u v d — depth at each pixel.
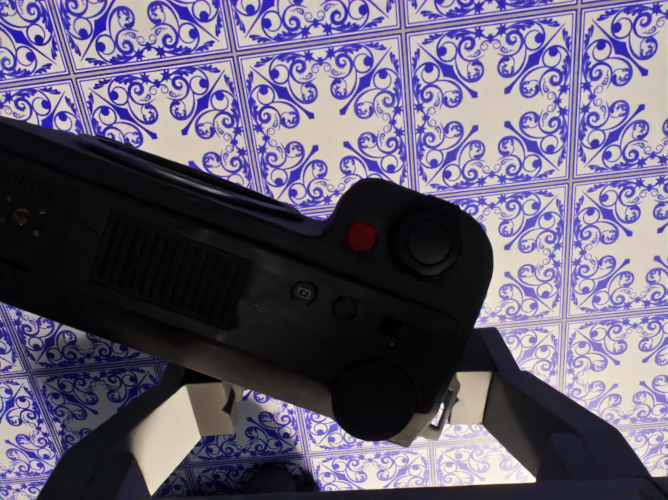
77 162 0.079
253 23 0.213
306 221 0.115
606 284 0.254
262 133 0.230
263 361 0.084
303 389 0.087
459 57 0.217
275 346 0.080
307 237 0.081
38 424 0.293
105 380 0.281
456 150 0.231
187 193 0.080
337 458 0.298
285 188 0.239
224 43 0.216
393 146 0.231
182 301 0.080
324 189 0.239
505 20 0.211
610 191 0.237
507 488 0.062
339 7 0.210
